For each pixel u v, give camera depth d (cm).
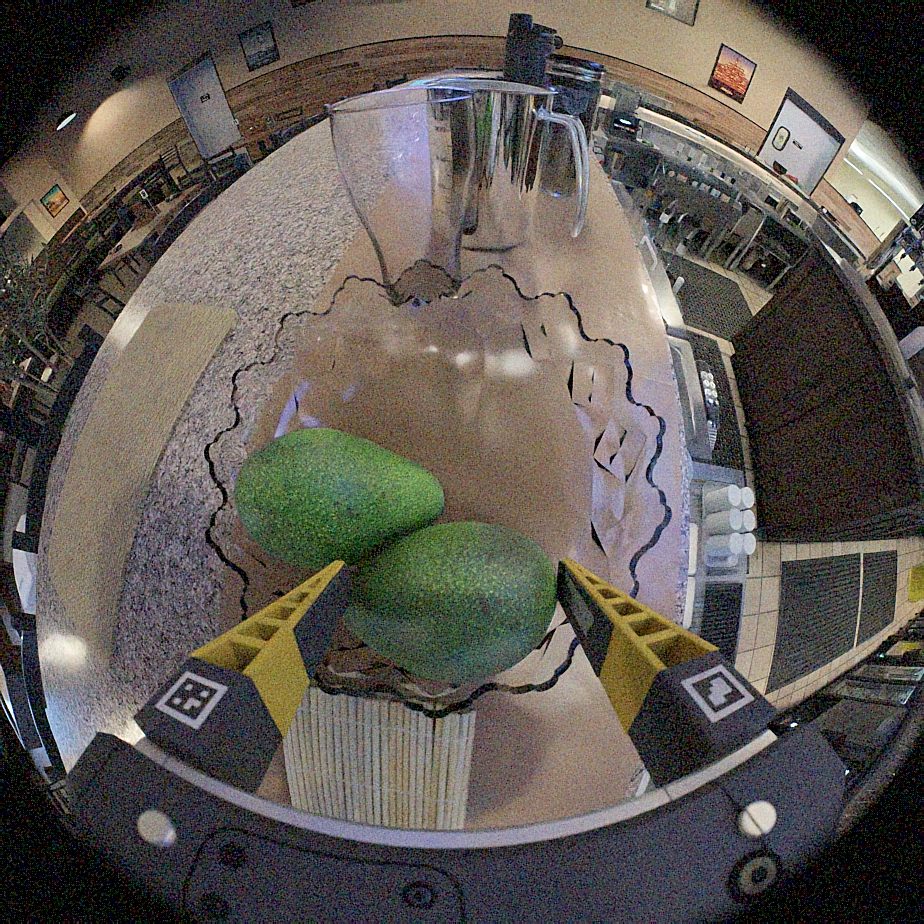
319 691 13.2
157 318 24.6
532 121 13.4
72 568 14.9
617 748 12.3
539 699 14.0
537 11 88.3
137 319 25.8
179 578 16.1
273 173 37.6
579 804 10.8
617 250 26.0
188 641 14.6
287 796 10.9
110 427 20.0
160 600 15.4
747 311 167.1
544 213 27.9
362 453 12.4
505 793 11.7
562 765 12.2
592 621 7.5
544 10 85.2
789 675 82.1
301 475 10.6
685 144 122.3
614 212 29.0
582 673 14.4
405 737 12.6
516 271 24.0
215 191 52.4
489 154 15.8
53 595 13.7
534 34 14.9
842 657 74.1
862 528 62.8
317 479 10.7
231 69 121.3
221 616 15.4
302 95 195.3
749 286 180.4
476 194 19.3
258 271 26.0
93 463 18.7
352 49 142.6
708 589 41.8
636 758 11.8
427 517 13.6
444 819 10.3
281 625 6.4
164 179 189.0
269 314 23.5
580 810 10.6
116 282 217.3
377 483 12.0
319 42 123.9
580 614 8.4
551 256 25.1
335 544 11.1
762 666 89.2
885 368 37.5
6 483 118.9
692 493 48.2
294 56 135.0
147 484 18.0
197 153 235.1
